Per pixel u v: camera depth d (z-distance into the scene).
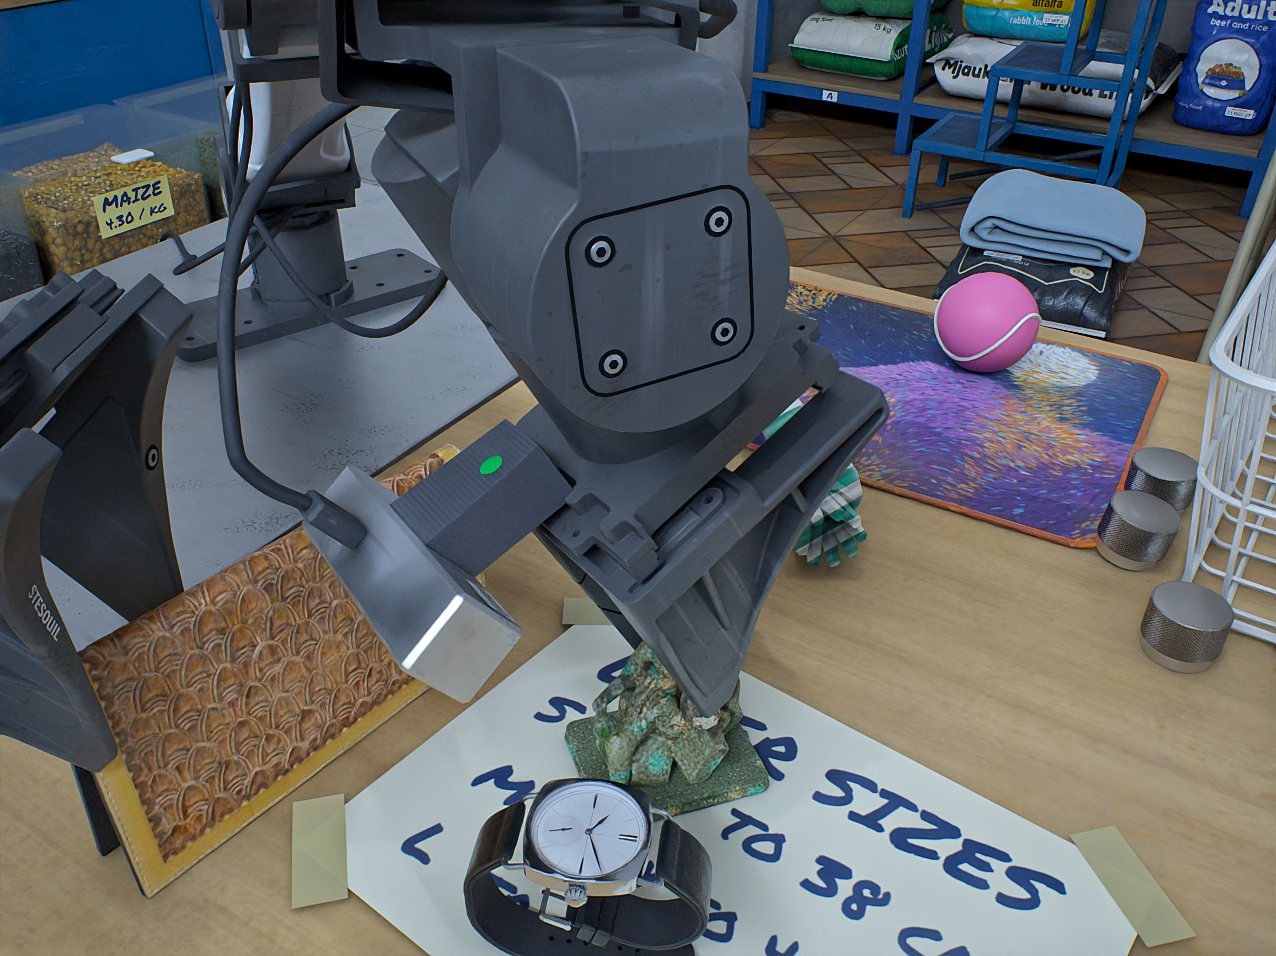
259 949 0.353
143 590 0.368
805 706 0.443
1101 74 3.239
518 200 0.217
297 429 0.651
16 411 0.289
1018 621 0.491
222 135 0.694
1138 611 0.497
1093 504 0.563
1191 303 2.670
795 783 0.410
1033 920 0.363
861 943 0.355
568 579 0.512
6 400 0.280
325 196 0.717
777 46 3.985
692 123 0.203
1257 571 0.523
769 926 0.360
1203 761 0.423
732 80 0.207
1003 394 0.659
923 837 0.390
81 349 0.291
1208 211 3.213
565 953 0.348
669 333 0.222
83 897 0.368
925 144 3.011
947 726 0.437
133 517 0.353
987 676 0.461
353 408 0.672
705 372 0.230
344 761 0.419
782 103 4.148
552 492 0.321
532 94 0.211
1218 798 0.408
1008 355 0.652
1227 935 0.361
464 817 0.395
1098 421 0.633
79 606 0.515
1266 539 0.544
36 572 0.289
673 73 0.205
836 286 0.796
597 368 0.219
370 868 0.377
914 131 3.860
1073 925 0.361
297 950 0.353
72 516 0.356
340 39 0.255
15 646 0.304
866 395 0.330
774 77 3.731
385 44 0.246
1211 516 0.529
